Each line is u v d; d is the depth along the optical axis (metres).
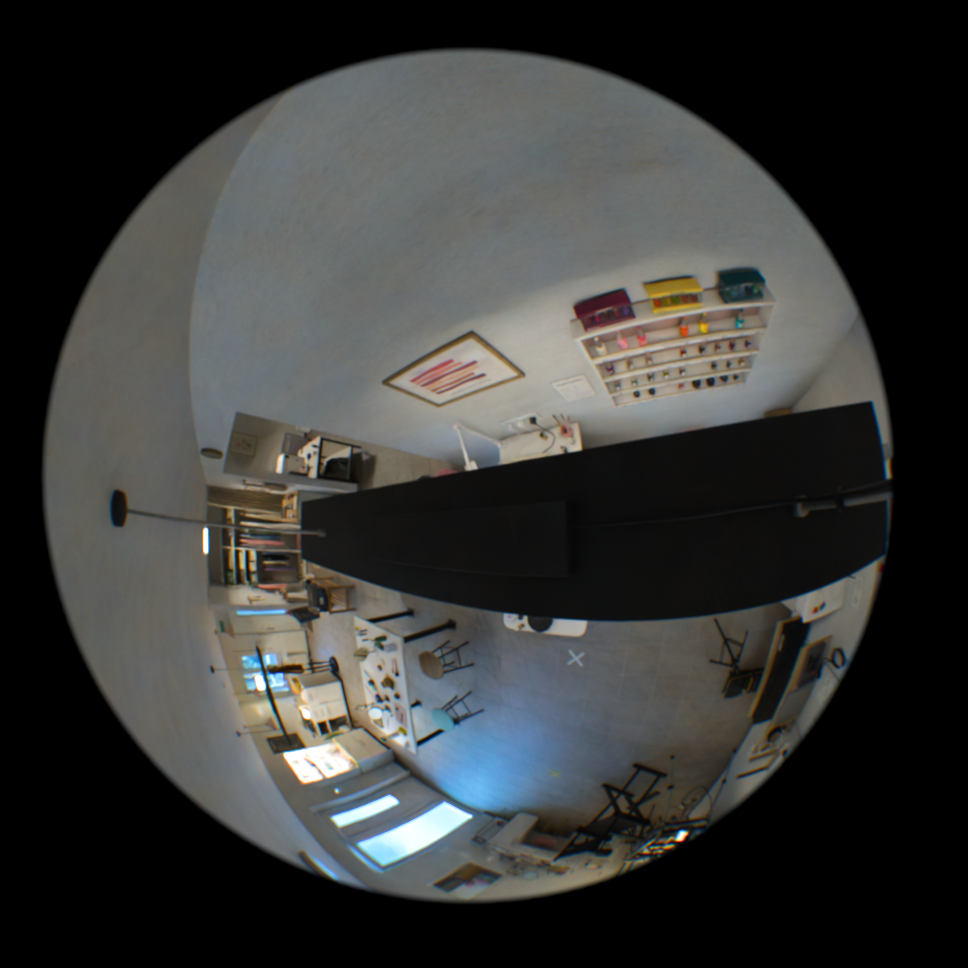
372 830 1.124
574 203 0.315
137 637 0.161
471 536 0.305
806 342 0.332
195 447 1.370
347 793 1.829
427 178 0.276
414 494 0.406
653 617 0.190
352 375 0.975
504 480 0.315
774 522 0.126
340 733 3.374
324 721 3.576
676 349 0.715
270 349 0.713
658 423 1.457
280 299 0.515
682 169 0.124
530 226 0.394
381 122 0.129
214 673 1.255
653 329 0.650
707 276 0.377
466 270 0.532
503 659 2.305
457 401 1.265
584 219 0.350
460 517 0.318
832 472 0.074
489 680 2.346
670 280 0.448
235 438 4.865
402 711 2.021
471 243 0.450
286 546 5.635
